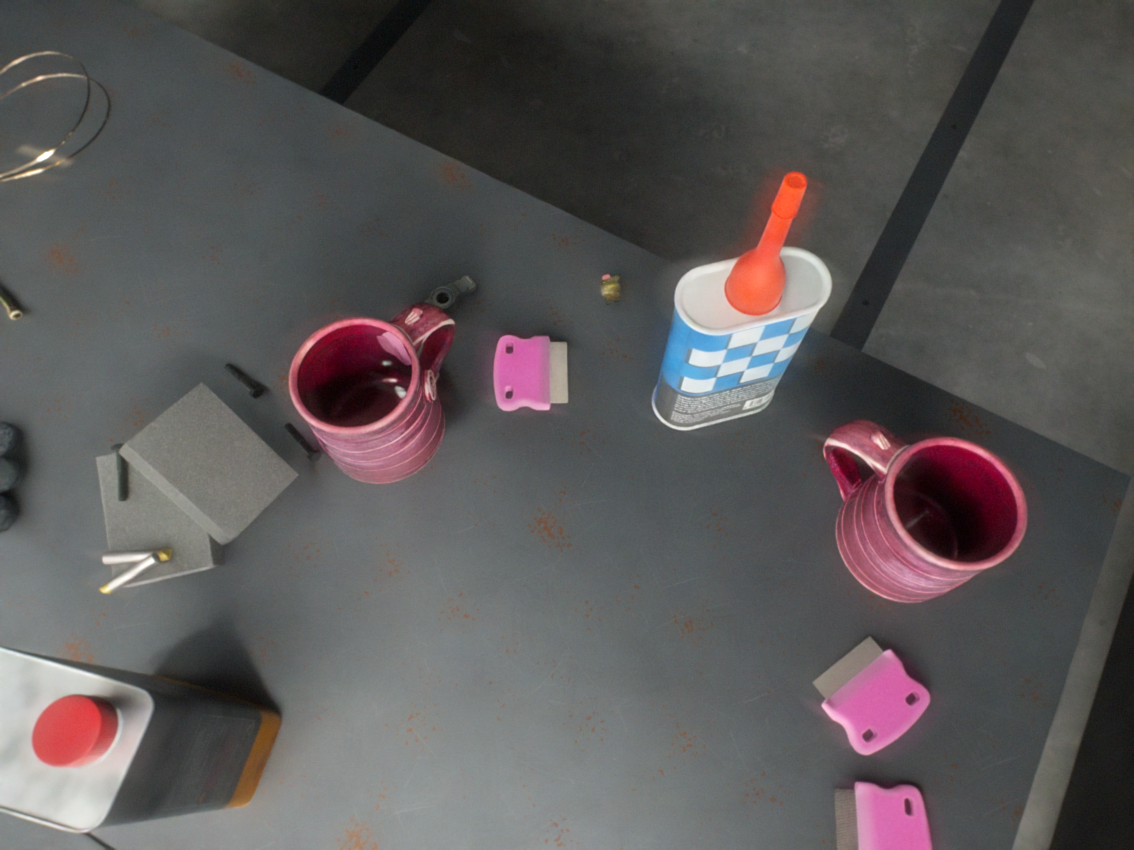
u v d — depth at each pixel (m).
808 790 0.565
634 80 1.645
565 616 0.610
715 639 0.604
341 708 0.585
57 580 0.619
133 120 0.787
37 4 0.843
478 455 0.658
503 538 0.632
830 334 1.425
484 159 1.569
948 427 0.669
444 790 0.565
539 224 0.744
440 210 0.749
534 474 0.652
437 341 0.649
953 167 1.564
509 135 1.591
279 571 0.622
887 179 1.553
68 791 0.391
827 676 0.590
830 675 0.594
